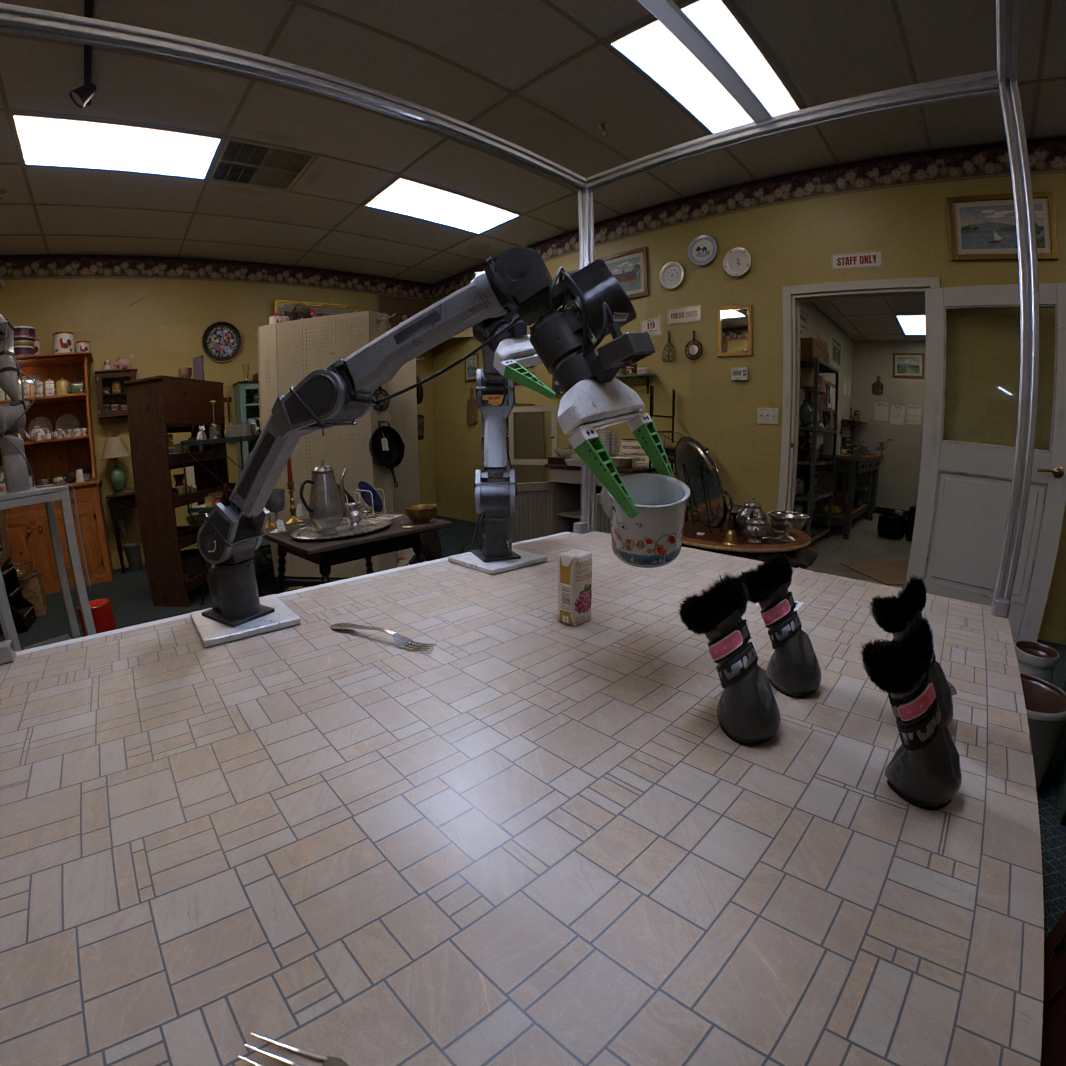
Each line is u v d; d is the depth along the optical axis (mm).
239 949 212
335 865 286
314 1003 188
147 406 2661
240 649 615
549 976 215
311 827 319
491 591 871
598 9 1470
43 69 1182
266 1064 152
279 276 4498
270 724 448
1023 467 620
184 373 3060
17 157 1663
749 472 3463
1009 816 269
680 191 3237
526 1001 200
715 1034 174
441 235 4203
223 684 519
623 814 343
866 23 1280
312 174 2792
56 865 233
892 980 180
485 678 561
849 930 218
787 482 3258
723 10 1386
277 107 1982
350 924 242
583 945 234
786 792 348
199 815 313
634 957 224
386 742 433
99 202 2437
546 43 1705
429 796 364
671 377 3777
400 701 507
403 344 547
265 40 1468
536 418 4769
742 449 3470
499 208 3631
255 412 4629
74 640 606
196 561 3149
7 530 2797
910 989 172
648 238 3638
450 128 847
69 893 215
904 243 2345
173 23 1219
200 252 3770
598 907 261
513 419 4500
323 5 1337
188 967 192
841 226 2593
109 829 278
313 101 1994
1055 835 922
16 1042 120
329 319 2765
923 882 237
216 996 180
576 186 1142
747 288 3173
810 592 829
